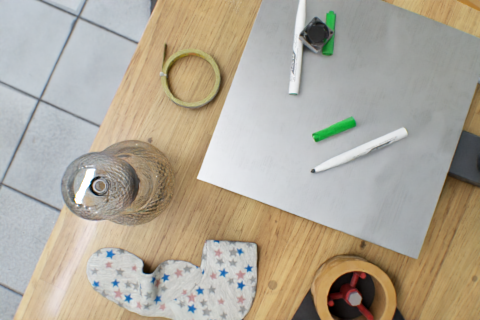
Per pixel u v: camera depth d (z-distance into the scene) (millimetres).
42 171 1487
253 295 631
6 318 1470
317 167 577
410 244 583
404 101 589
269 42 591
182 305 627
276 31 592
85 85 1497
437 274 635
